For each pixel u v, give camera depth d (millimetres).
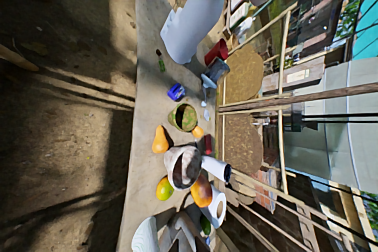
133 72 872
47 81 601
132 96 861
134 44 889
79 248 686
